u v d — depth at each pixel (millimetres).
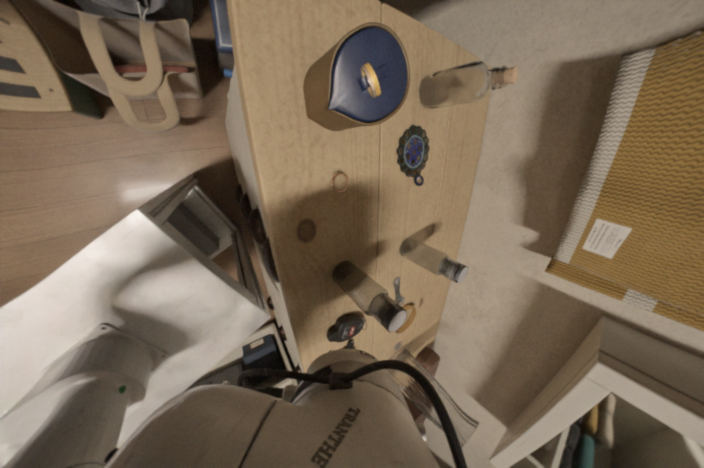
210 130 765
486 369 465
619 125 157
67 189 552
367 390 88
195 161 772
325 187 195
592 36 192
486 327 442
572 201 265
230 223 816
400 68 127
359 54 113
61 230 570
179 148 724
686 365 172
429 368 511
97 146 570
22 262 524
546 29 226
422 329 496
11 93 331
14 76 328
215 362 386
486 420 493
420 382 65
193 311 329
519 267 354
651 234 152
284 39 131
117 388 220
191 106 699
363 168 214
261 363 1129
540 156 286
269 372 96
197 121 729
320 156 181
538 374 356
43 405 180
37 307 197
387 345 406
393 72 126
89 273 225
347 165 201
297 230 194
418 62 207
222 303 357
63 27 351
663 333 198
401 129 226
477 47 310
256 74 130
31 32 324
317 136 173
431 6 347
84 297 228
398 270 326
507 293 384
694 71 119
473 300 457
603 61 192
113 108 563
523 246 341
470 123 308
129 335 275
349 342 309
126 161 637
